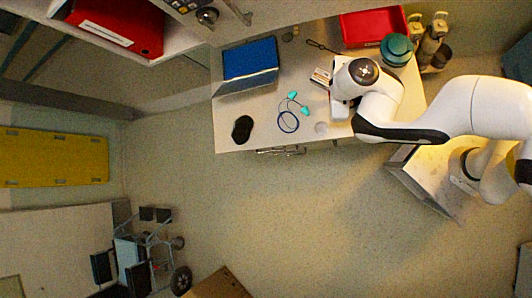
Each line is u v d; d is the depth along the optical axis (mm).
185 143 2243
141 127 2501
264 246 1886
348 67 502
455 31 1036
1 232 1190
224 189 2055
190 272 2126
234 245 1990
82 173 2047
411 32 880
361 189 1631
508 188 418
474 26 948
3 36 2541
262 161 1936
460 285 1257
